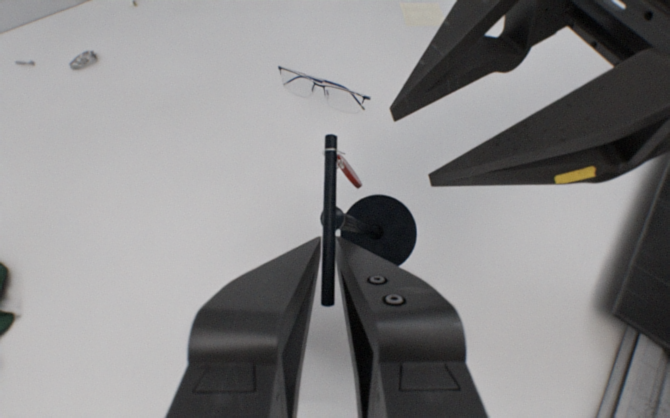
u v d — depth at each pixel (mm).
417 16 579
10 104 431
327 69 489
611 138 99
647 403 234
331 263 122
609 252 333
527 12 141
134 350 273
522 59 161
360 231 163
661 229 308
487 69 155
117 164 380
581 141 101
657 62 92
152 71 477
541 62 513
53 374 262
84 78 464
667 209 320
